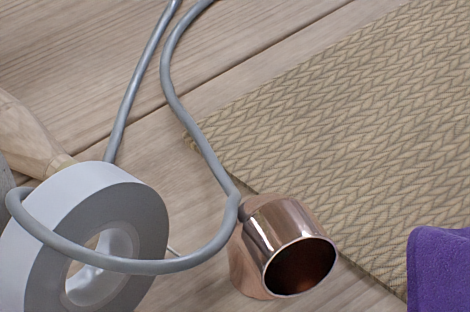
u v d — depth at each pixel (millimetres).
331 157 541
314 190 525
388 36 609
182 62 610
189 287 491
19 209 424
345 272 490
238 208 466
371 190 522
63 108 588
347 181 528
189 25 635
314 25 626
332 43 613
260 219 445
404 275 482
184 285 492
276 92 580
